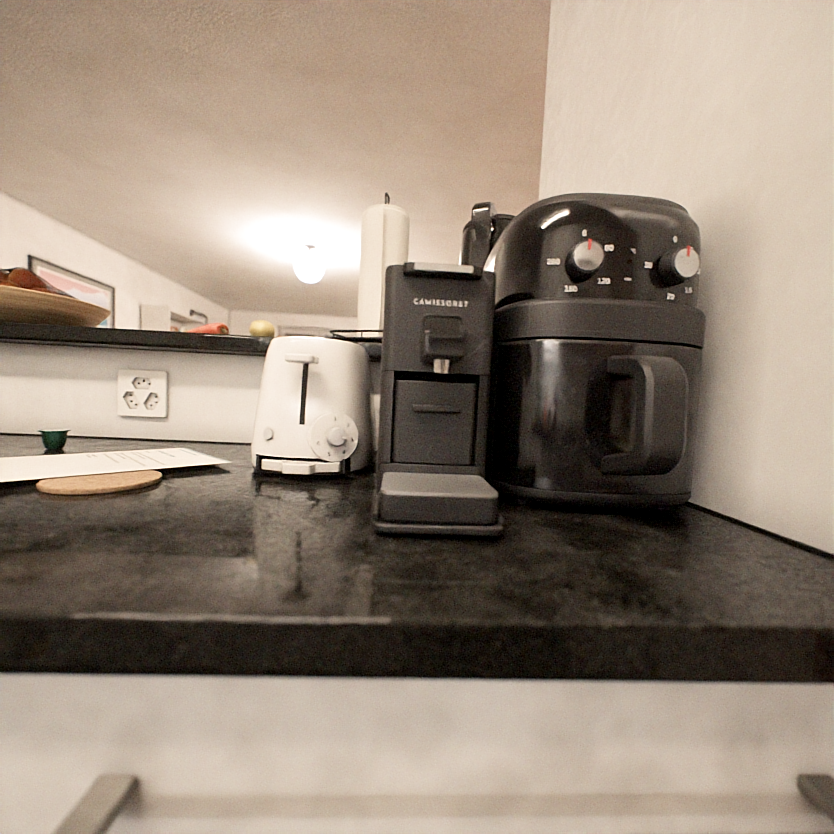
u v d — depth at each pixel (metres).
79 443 0.653
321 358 0.473
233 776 0.201
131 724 0.197
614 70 0.637
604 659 0.186
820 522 0.299
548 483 0.368
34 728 0.195
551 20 0.944
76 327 0.662
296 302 5.773
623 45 0.613
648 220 0.363
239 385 0.738
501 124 1.865
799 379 0.320
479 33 1.408
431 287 0.353
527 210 0.398
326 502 0.370
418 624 0.181
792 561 0.277
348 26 1.406
